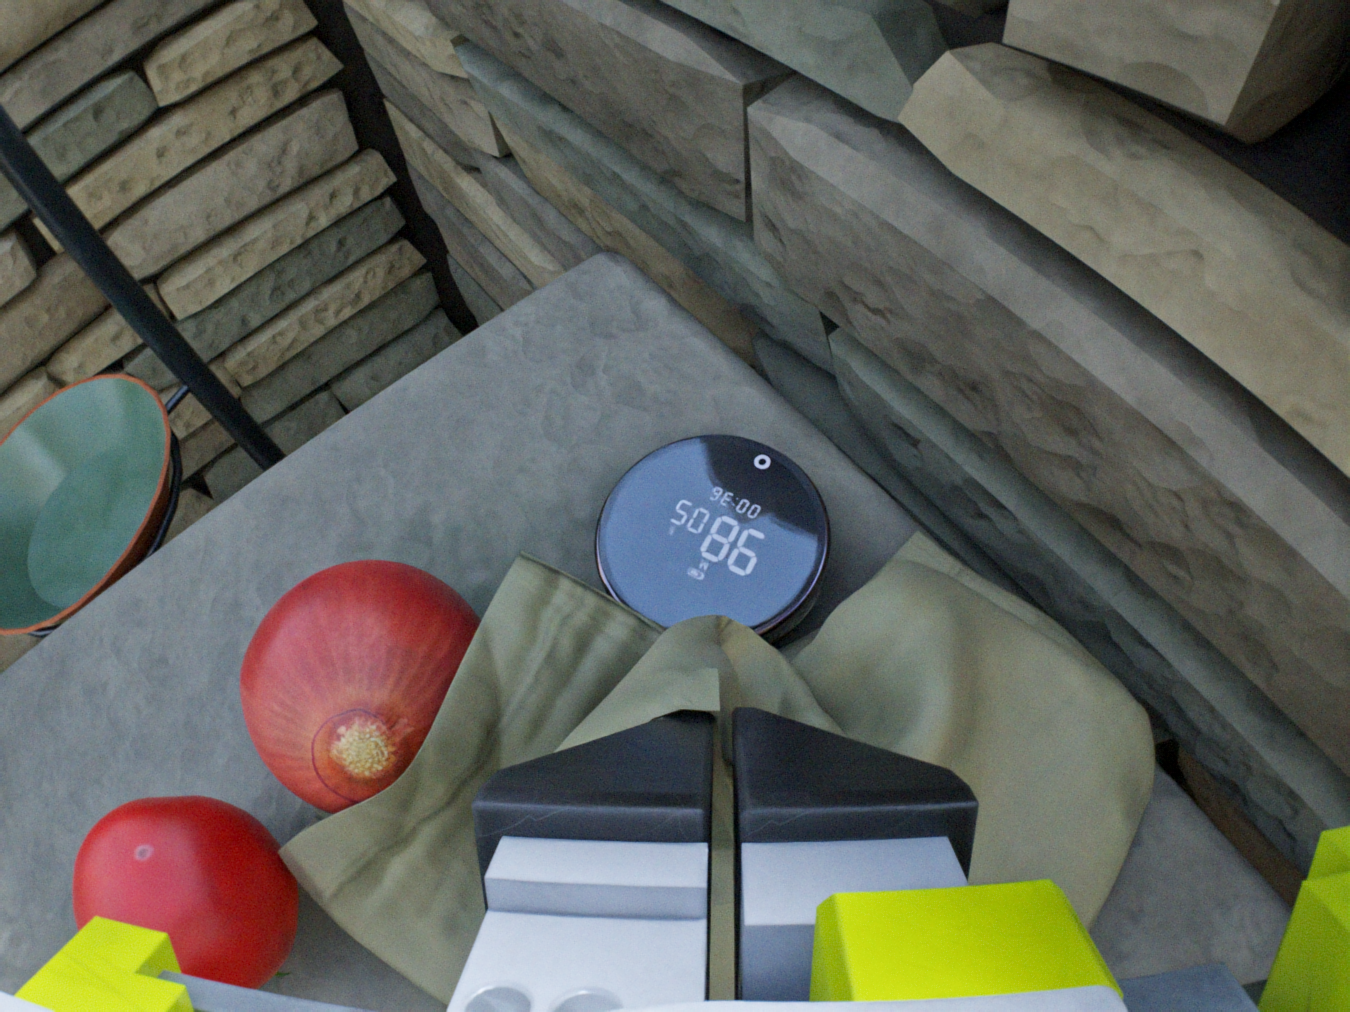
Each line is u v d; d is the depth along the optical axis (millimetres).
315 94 739
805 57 222
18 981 213
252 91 679
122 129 622
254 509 299
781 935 71
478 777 193
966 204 204
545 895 79
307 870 193
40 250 659
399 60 584
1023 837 194
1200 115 137
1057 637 233
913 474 300
